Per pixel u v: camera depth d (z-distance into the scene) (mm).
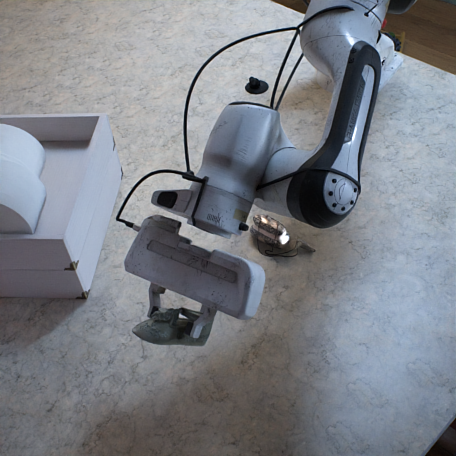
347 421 967
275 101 1522
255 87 1545
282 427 969
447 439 1852
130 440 975
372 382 1007
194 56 1683
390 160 1350
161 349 1080
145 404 1013
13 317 1151
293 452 941
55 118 1282
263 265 1185
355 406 982
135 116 1527
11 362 1087
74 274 1115
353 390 1001
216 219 838
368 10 903
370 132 1417
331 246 1203
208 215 839
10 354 1098
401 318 1083
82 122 1284
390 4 1024
